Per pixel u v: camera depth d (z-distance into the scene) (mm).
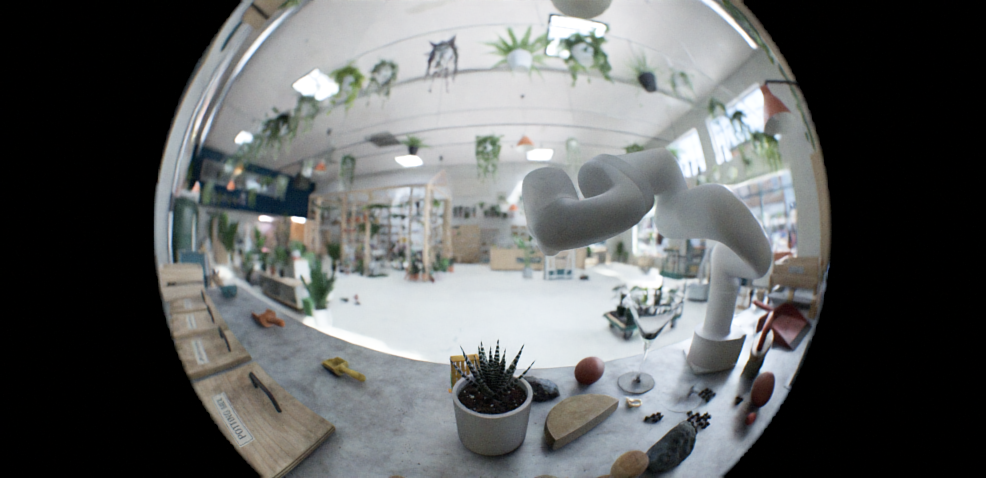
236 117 2499
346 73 1440
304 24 1405
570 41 1273
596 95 4798
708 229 178
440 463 142
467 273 7584
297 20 1182
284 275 2356
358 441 141
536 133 7567
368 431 169
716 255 264
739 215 140
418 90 4837
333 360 321
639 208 231
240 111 2411
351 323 2309
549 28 2764
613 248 10175
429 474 119
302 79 2982
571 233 240
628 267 7771
